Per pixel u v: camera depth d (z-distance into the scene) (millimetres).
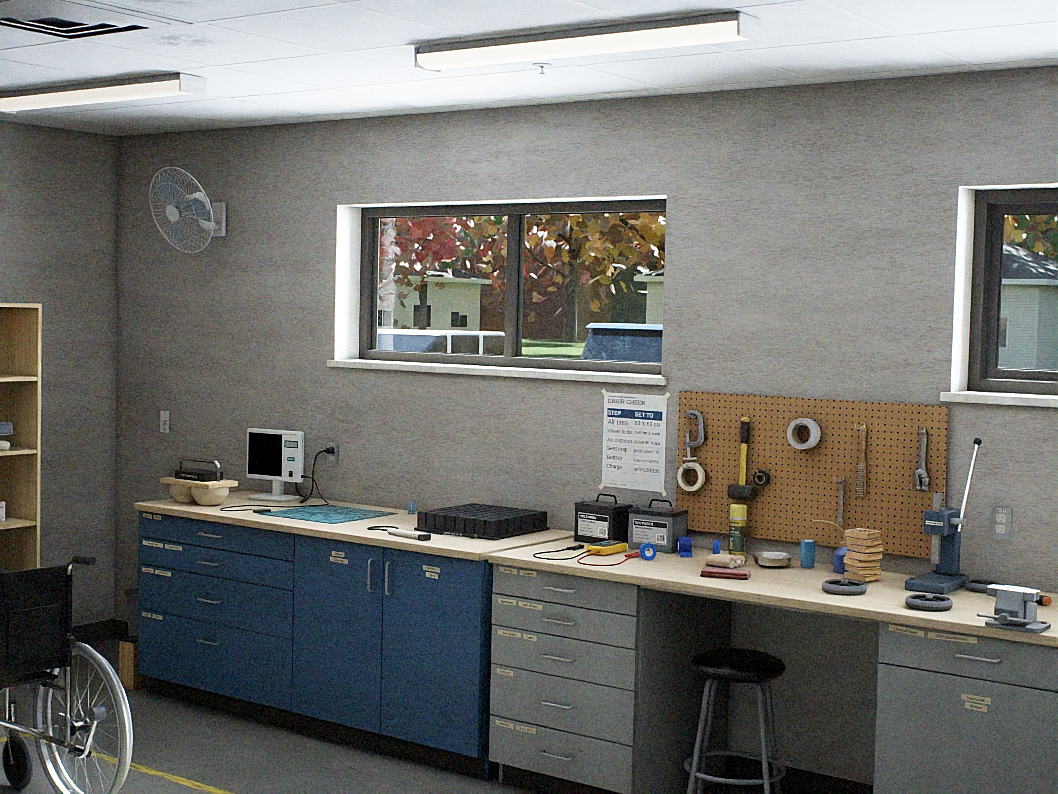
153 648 6809
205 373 7580
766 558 5448
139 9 4486
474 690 5716
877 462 5447
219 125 7348
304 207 7138
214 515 6507
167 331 7740
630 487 6100
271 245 7276
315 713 6217
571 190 6231
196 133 7566
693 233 5896
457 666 5761
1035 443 5132
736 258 5787
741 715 5822
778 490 5685
